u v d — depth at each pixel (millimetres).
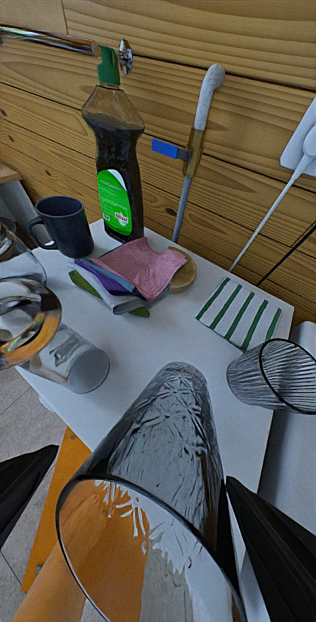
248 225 364
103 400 214
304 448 213
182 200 377
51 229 285
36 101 476
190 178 340
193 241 481
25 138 615
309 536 54
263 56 217
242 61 229
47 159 621
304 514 179
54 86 414
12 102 533
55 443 788
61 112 452
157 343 269
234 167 312
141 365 246
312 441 219
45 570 322
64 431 817
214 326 290
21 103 514
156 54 273
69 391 215
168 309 312
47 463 64
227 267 469
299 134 233
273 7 193
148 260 365
